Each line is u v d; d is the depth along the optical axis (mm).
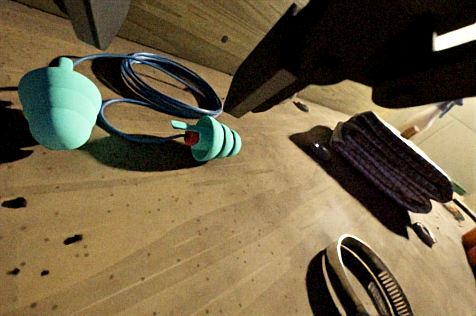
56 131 80
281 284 112
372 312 135
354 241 163
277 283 111
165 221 101
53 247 72
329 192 224
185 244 98
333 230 177
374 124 313
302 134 312
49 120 79
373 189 316
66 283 68
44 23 157
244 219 130
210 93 219
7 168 81
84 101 91
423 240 281
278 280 113
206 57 275
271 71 53
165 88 187
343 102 651
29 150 90
